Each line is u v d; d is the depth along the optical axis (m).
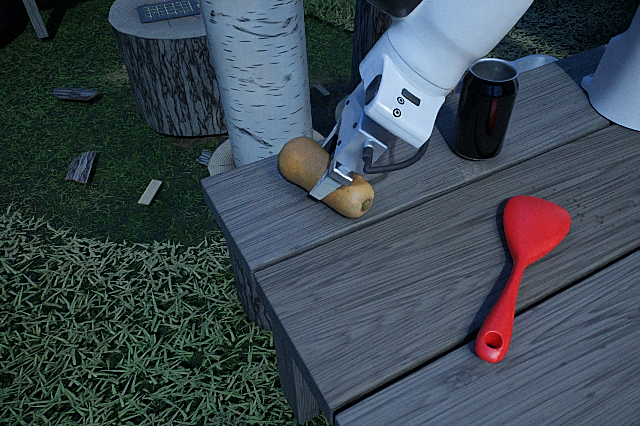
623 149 0.682
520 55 2.038
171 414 1.037
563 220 0.564
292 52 0.717
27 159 1.658
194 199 1.504
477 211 0.602
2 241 1.352
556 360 0.461
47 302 1.244
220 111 1.639
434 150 0.688
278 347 0.891
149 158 1.650
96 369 1.112
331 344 0.477
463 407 0.431
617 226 0.580
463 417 0.425
